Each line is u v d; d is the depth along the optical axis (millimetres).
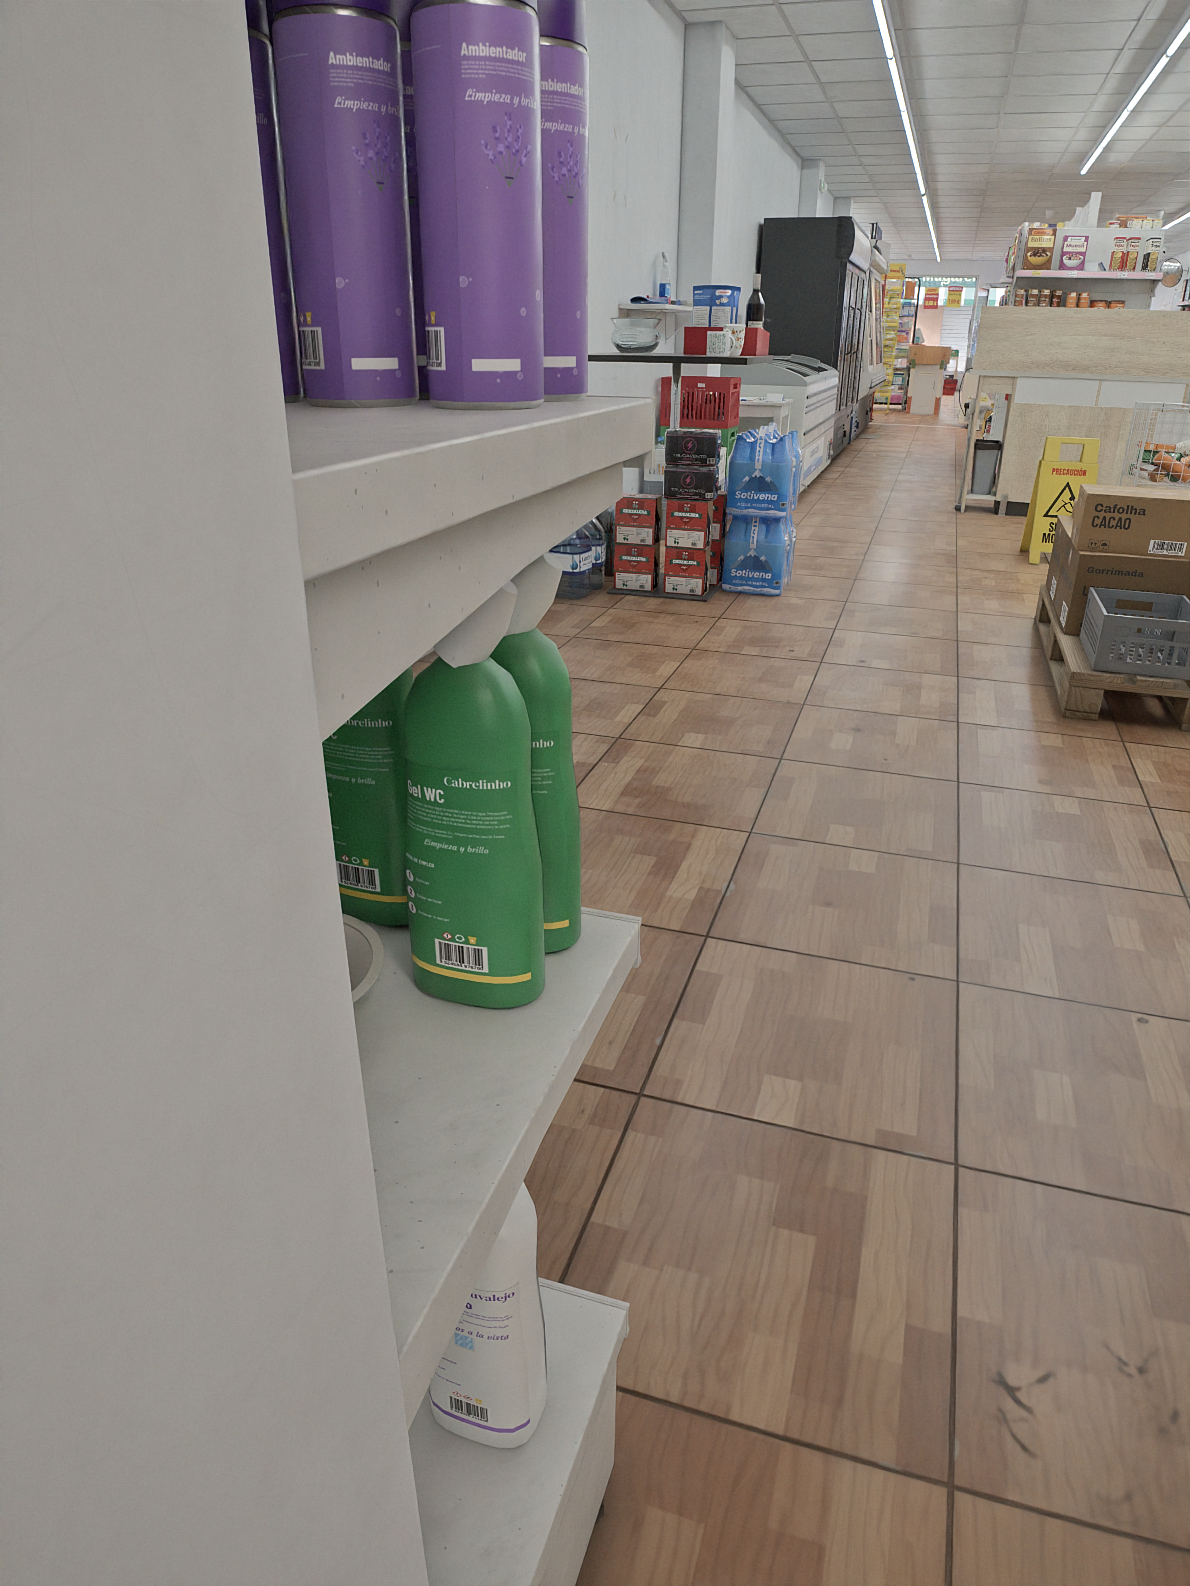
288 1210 216
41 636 134
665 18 4920
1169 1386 1055
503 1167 518
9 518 126
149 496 149
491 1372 749
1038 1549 908
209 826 174
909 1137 1399
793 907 1962
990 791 2469
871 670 3346
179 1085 175
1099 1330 1119
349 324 478
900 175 10106
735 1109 1449
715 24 5201
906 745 2739
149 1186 171
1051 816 2343
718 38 5223
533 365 486
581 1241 1234
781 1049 1572
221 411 162
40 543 132
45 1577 157
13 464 126
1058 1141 1391
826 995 1702
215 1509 203
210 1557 203
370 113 446
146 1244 172
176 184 145
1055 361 5886
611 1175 1333
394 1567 304
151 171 140
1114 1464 980
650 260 5245
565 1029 621
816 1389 1057
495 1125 545
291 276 515
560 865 665
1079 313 5749
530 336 479
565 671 629
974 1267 1200
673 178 5436
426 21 420
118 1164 163
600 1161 1355
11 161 118
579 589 4298
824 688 3170
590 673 3282
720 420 5623
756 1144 1386
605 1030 1612
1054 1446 998
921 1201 1294
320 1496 249
